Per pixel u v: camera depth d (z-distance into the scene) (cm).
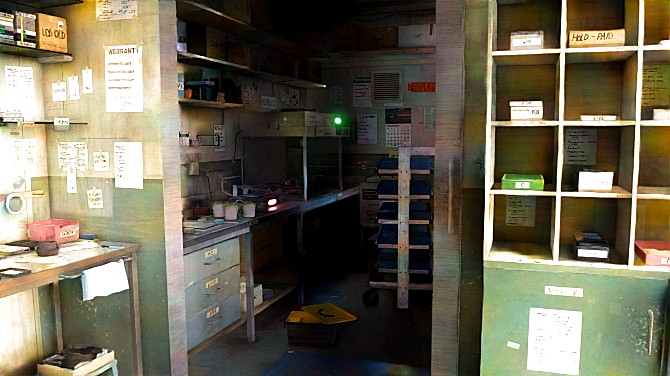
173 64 240.1
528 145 183.8
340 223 517.9
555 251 159.4
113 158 244.9
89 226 253.6
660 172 170.8
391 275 493.0
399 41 498.8
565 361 161.3
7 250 219.3
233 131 427.5
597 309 157.0
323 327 324.7
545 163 182.5
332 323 323.5
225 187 418.6
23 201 241.4
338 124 478.3
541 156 182.7
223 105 377.4
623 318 154.8
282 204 396.3
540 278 161.7
